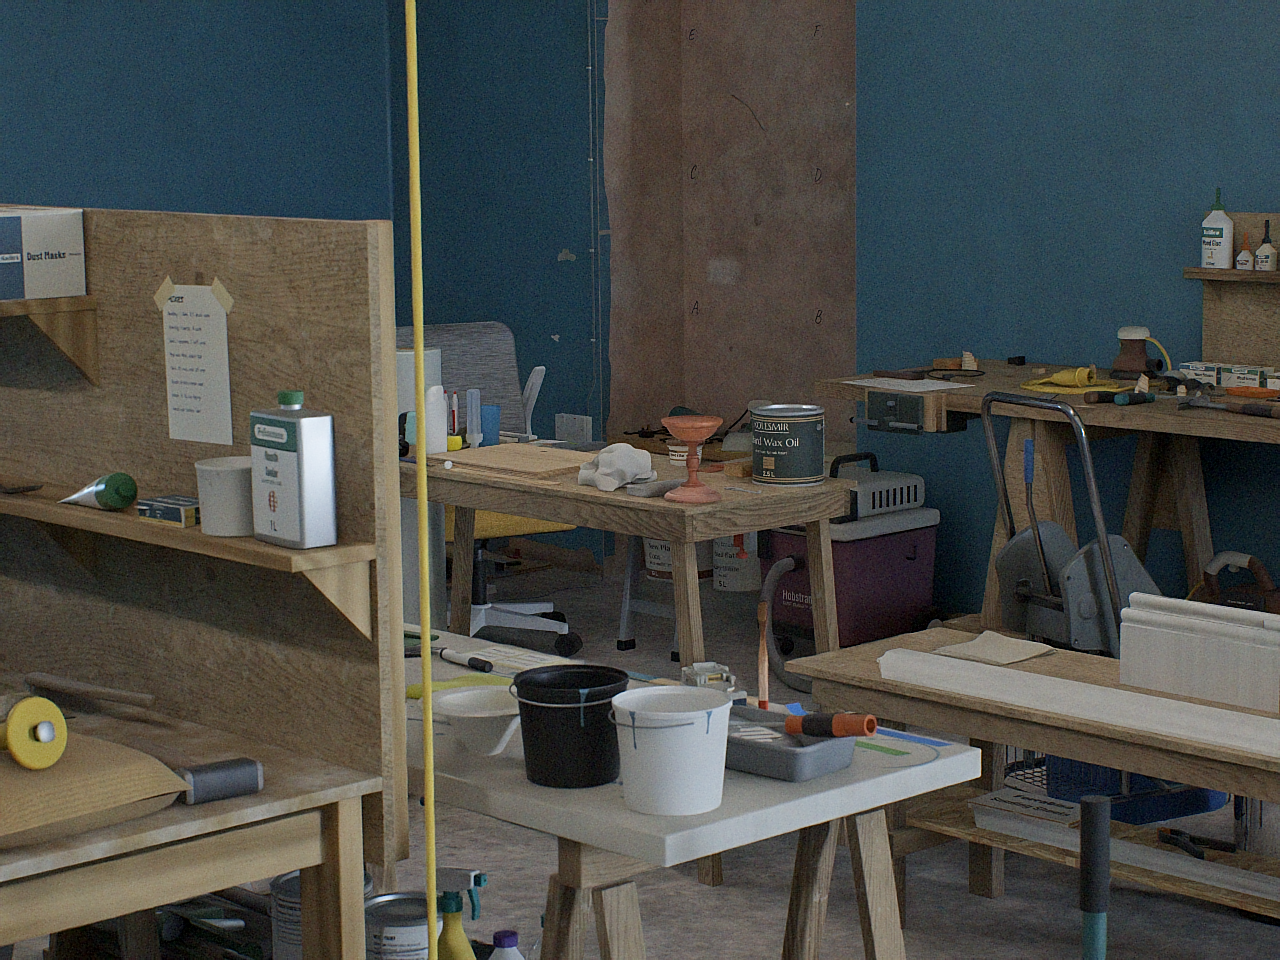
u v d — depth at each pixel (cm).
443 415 629.5
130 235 371.0
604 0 888.6
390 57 967.0
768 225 893.8
